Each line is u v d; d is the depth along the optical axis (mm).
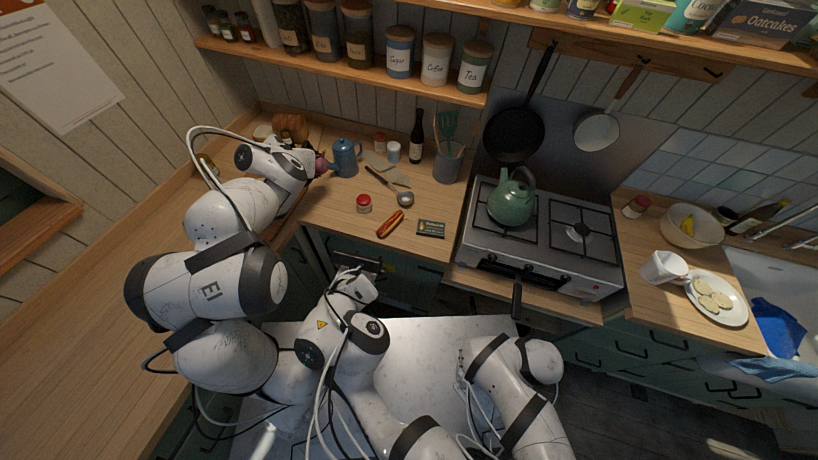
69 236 847
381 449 456
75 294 854
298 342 490
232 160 1230
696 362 1111
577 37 832
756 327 933
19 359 747
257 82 1341
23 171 710
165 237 988
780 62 609
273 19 967
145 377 742
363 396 546
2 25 621
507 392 573
